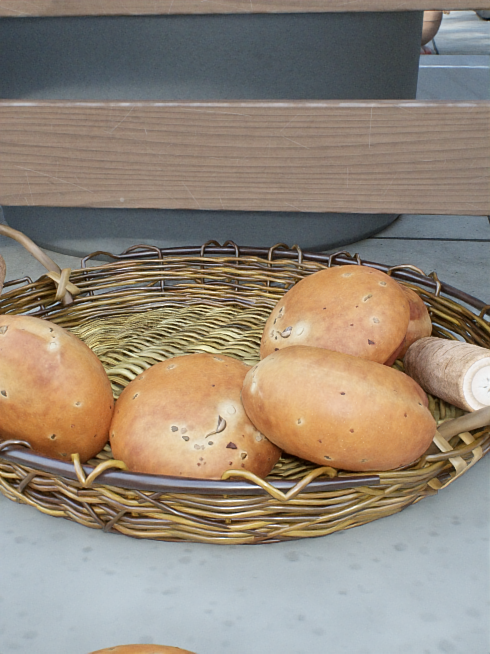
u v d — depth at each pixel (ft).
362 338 1.711
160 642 1.339
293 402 1.368
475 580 1.458
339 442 1.358
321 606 1.407
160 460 1.528
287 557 1.526
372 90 3.009
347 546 1.551
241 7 2.217
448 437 1.563
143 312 2.584
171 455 1.526
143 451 1.544
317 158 2.327
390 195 2.331
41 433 1.582
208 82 2.754
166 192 2.431
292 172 2.352
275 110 2.298
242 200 2.403
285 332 1.784
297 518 1.491
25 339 1.554
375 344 1.712
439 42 11.533
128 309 2.571
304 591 1.442
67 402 1.554
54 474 1.528
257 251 2.587
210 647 1.327
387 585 1.451
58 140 2.427
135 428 1.567
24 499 1.611
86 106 2.379
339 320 1.739
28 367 1.543
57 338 1.572
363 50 2.918
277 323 1.830
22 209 3.235
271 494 1.394
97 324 2.469
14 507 1.688
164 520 1.507
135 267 2.588
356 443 1.355
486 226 3.406
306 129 2.303
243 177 2.379
